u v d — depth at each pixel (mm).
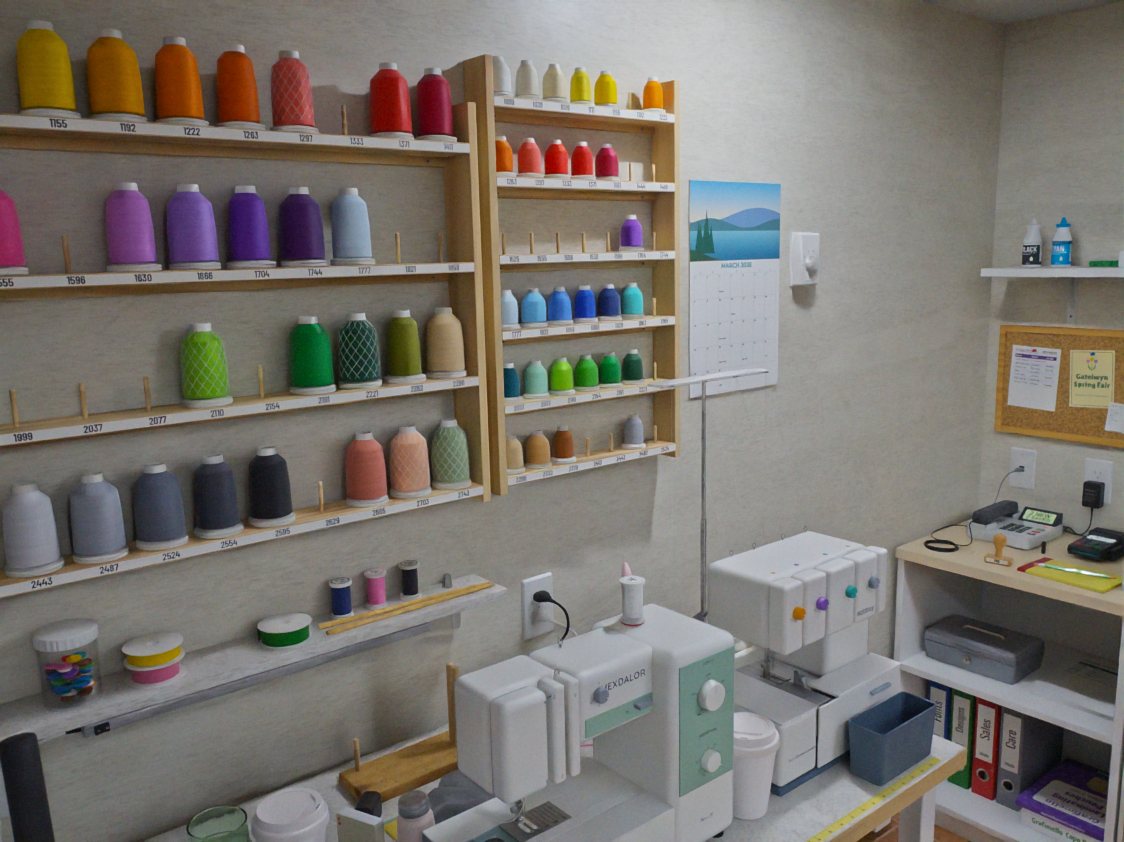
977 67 2474
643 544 1899
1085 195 2441
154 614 1302
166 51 1168
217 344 1246
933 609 2603
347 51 1378
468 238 1473
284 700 1442
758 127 1963
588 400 1675
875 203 2260
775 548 1513
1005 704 2310
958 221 2509
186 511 1312
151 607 1298
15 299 1139
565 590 1780
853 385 2295
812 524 2258
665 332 1813
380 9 1403
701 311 1916
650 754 1210
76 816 1269
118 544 1196
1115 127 2366
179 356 1281
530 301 1586
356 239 1349
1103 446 2487
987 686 2381
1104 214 2412
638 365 1754
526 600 1715
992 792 2496
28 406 1173
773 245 2033
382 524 1512
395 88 1357
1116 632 2498
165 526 1226
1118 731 2109
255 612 1395
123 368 1238
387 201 1448
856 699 1436
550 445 1713
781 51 1979
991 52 2509
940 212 2447
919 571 2530
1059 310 2528
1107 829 2156
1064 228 2395
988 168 2573
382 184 1439
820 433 2233
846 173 2173
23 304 1156
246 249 1256
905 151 2313
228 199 1296
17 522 1123
